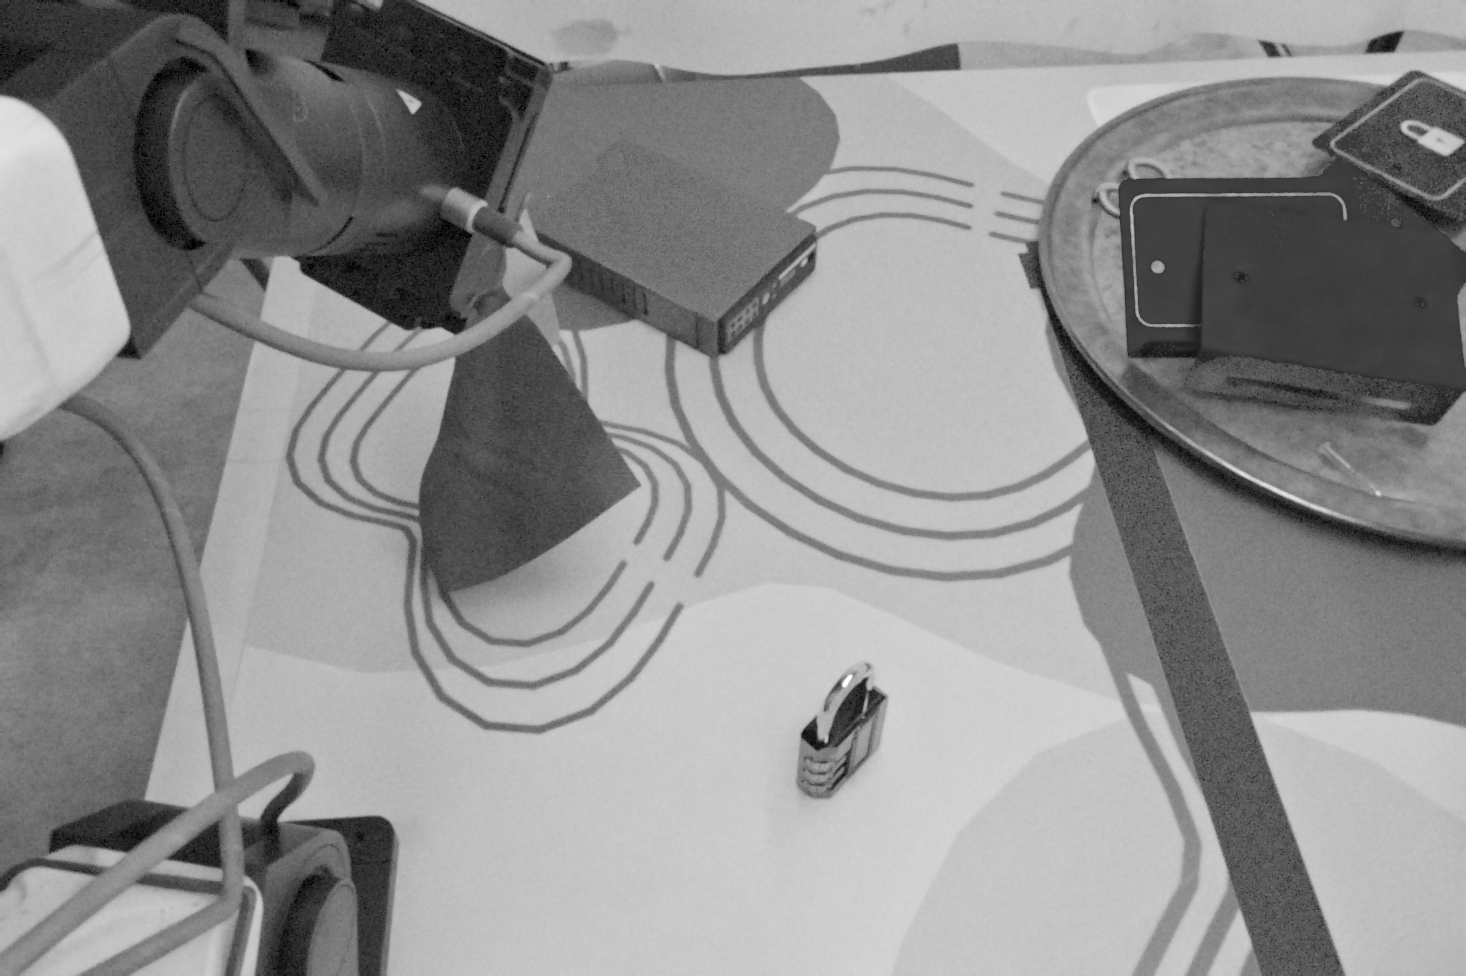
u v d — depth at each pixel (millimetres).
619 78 1628
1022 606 604
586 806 538
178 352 1995
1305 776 547
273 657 585
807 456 665
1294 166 821
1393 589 611
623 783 545
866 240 778
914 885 516
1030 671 581
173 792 545
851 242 777
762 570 617
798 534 632
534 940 501
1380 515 629
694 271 713
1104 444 670
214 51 255
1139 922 506
